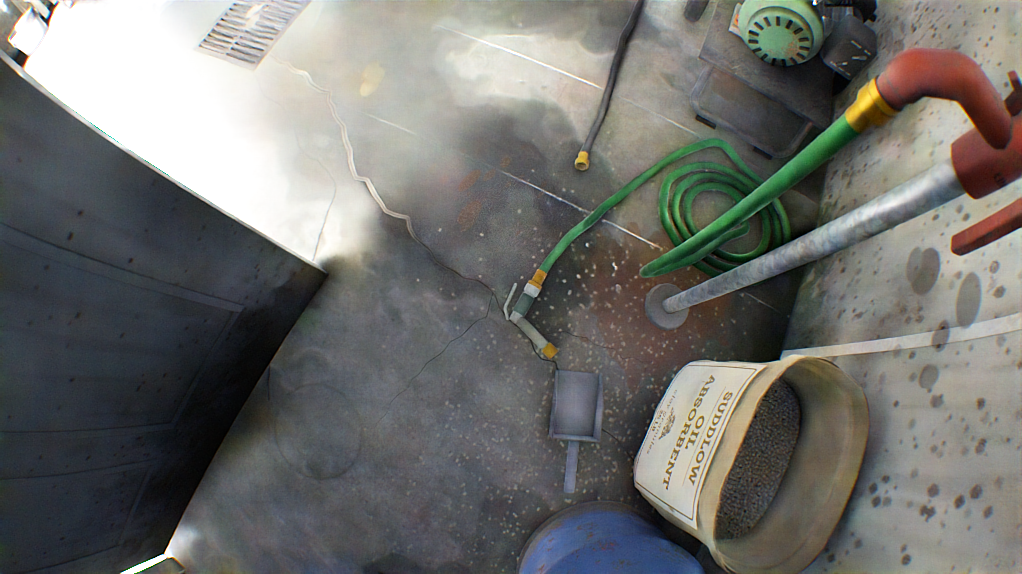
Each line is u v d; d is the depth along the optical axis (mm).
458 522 853
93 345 411
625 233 983
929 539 301
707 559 769
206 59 1112
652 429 824
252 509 850
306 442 886
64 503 408
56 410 369
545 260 950
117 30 1181
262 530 839
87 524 476
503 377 918
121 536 591
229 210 1001
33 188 251
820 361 526
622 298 952
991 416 289
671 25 1117
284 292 817
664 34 1109
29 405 316
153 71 1114
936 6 547
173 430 666
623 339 933
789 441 671
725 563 469
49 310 323
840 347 702
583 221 970
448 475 875
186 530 829
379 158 1024
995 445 260
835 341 728
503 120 1044
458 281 961
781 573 474
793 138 1042
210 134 1050
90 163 309
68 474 411
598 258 971
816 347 783
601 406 856
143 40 1153
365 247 978
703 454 584
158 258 468
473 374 920
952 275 457
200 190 1015
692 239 588
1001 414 270
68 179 290
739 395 578
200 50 1121
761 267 540
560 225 987
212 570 809
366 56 1092
